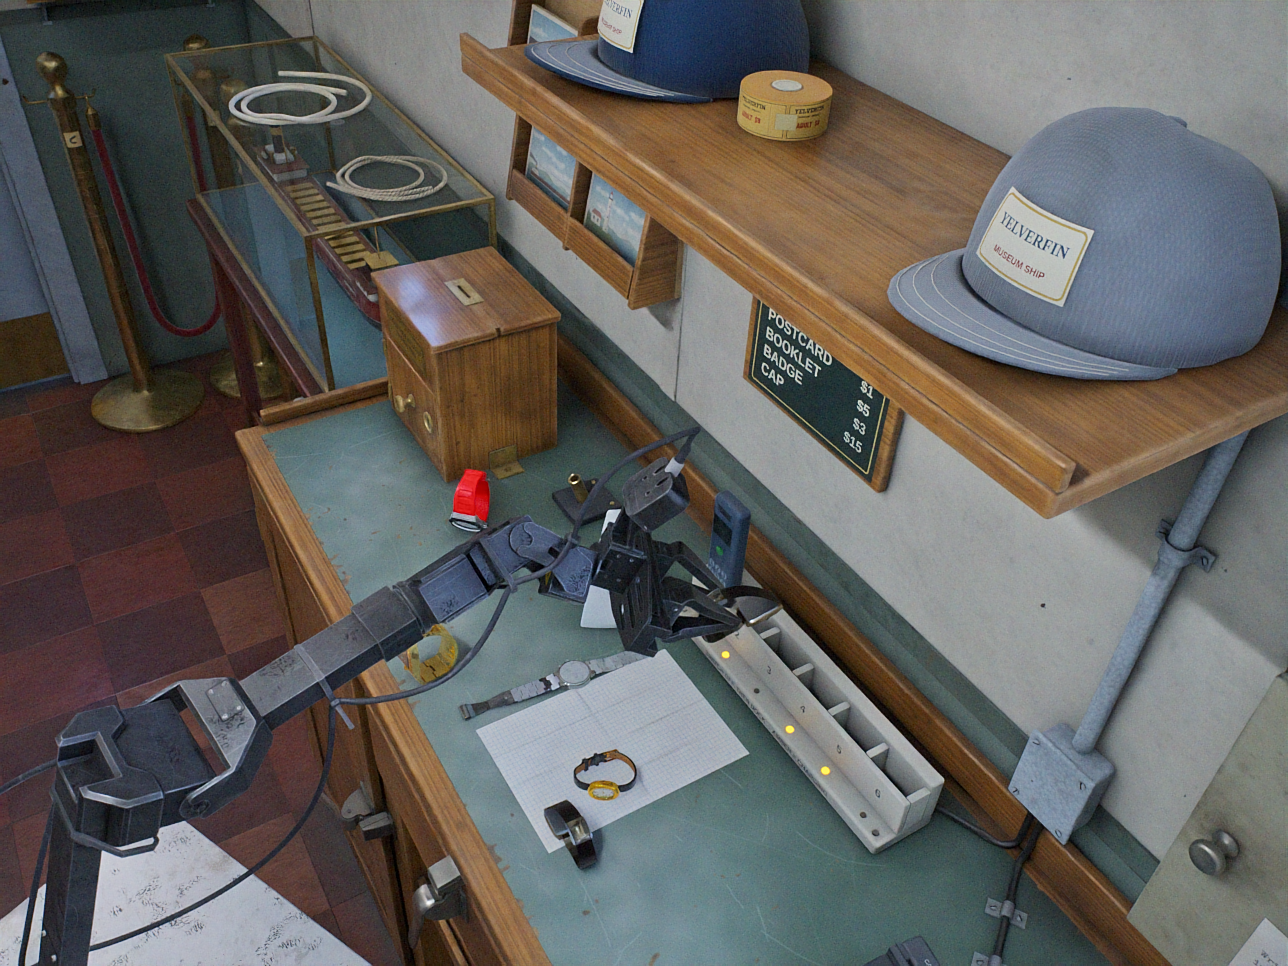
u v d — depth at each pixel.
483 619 1.286
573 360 1.654
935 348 0.624
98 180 2.867
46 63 2.475
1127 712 0.926
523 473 1.500
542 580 0.915
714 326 1.309
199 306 3.207
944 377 0.570
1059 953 0.998
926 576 1.104
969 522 1.025
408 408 1.524
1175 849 0.815
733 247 0.698
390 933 1.803
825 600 1.266
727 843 1.070
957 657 1.101
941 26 0.876
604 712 1.187
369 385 1.609
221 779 0.749
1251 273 0.596
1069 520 0.917
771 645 1.211
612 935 0.992
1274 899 0.751
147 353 3.205
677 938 0.992
